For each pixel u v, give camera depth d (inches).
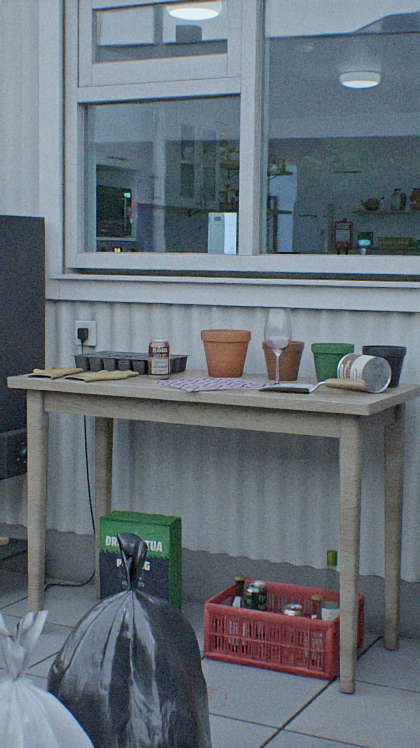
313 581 143.26
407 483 136.92
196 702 89.50
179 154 301.18
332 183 424.00
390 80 335.03
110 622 87.87
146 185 286.57
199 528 150.48
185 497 151.37
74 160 154.60
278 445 143.87
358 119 417.46
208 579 150.08
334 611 130.55
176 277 146.36
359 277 142.18
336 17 247.63
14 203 159.57
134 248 258.82
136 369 139.63
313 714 115.02
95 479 150.50
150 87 148.40
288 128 430.13
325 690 121.42
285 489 144.52
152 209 316.09
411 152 409.55
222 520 149.02
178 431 150.50
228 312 146.21
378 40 273.34
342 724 112.65
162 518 138.96
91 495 158.08
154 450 152.11
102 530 139.77
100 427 149.26
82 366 142.85
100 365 141.84
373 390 123.64
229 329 141.52
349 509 118.34
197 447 149.33
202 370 145.76
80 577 159.34
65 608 148.22
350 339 138.48
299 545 143.76
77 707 85.32
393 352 127.80
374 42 275.95
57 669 89.21
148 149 286.46
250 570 147.16
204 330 139.65
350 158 420.08
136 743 84.30
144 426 153.22
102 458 149.60
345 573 119.19
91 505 156.42
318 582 142.96
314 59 300.88
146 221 312.78
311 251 424.60
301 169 429.14
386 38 270.71
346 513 118.53
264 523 146.32
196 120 308.72
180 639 91.00
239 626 127.85
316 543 142.63
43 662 128.59
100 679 85.22
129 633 87.53
